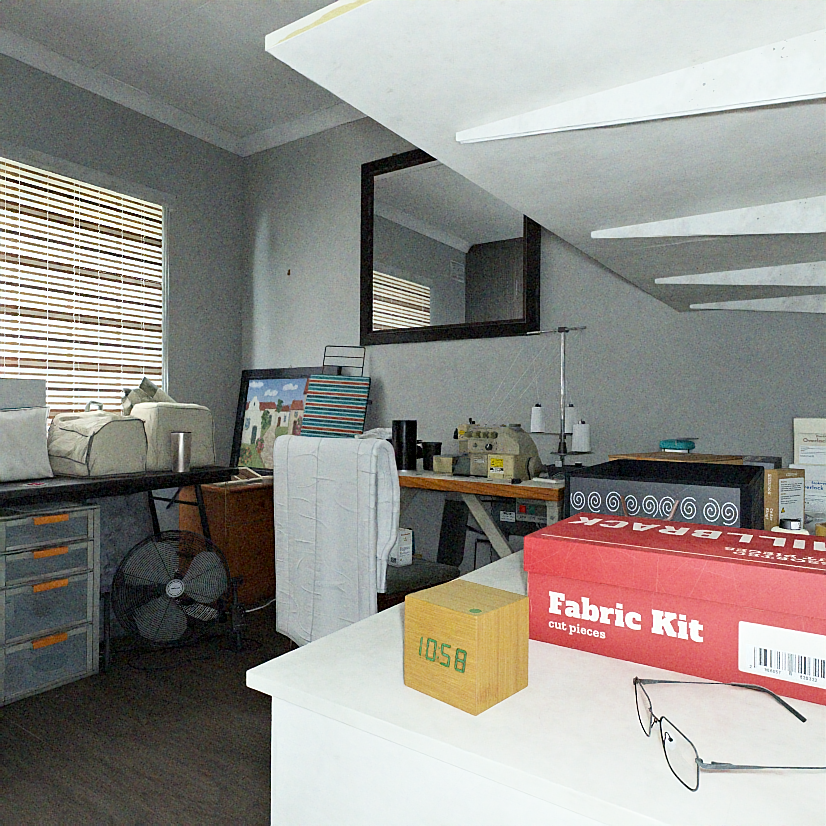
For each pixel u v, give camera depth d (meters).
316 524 1.932
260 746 1.881
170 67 2.918
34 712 2.078
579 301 2.584
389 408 3.136
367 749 0.548
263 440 3.540
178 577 2.555
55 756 1.819
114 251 3.057
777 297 2.034
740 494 0.877
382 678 0.617
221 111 3.349
